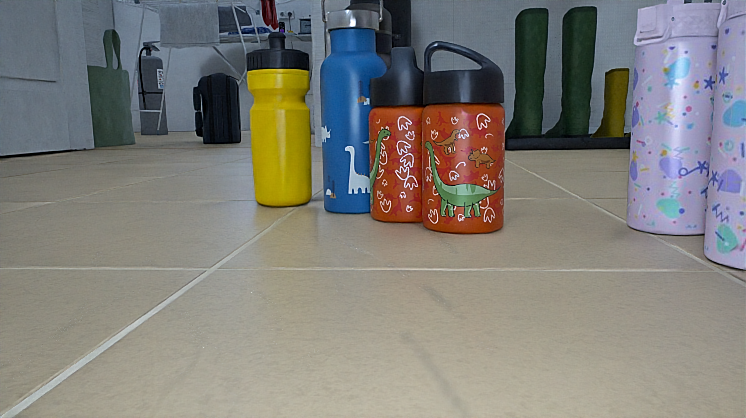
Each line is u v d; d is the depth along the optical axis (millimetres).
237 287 350
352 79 588
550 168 1096
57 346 263
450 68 2037
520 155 1467
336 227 538
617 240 461
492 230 500
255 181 674
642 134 483
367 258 416
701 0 1935
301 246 460
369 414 197
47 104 1951
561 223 537
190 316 299
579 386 215
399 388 216
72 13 2103
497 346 253
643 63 477
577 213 590
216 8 3986
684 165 464
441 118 485
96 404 208
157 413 200
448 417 194
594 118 2022
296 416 197
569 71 1677
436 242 465
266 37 5410
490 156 487
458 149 482
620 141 1649
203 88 2526
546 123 2038
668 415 193
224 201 727
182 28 4015
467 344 256
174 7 4004
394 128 537
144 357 248
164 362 243
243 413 199
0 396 215
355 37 595
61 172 1211
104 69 2483
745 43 352
